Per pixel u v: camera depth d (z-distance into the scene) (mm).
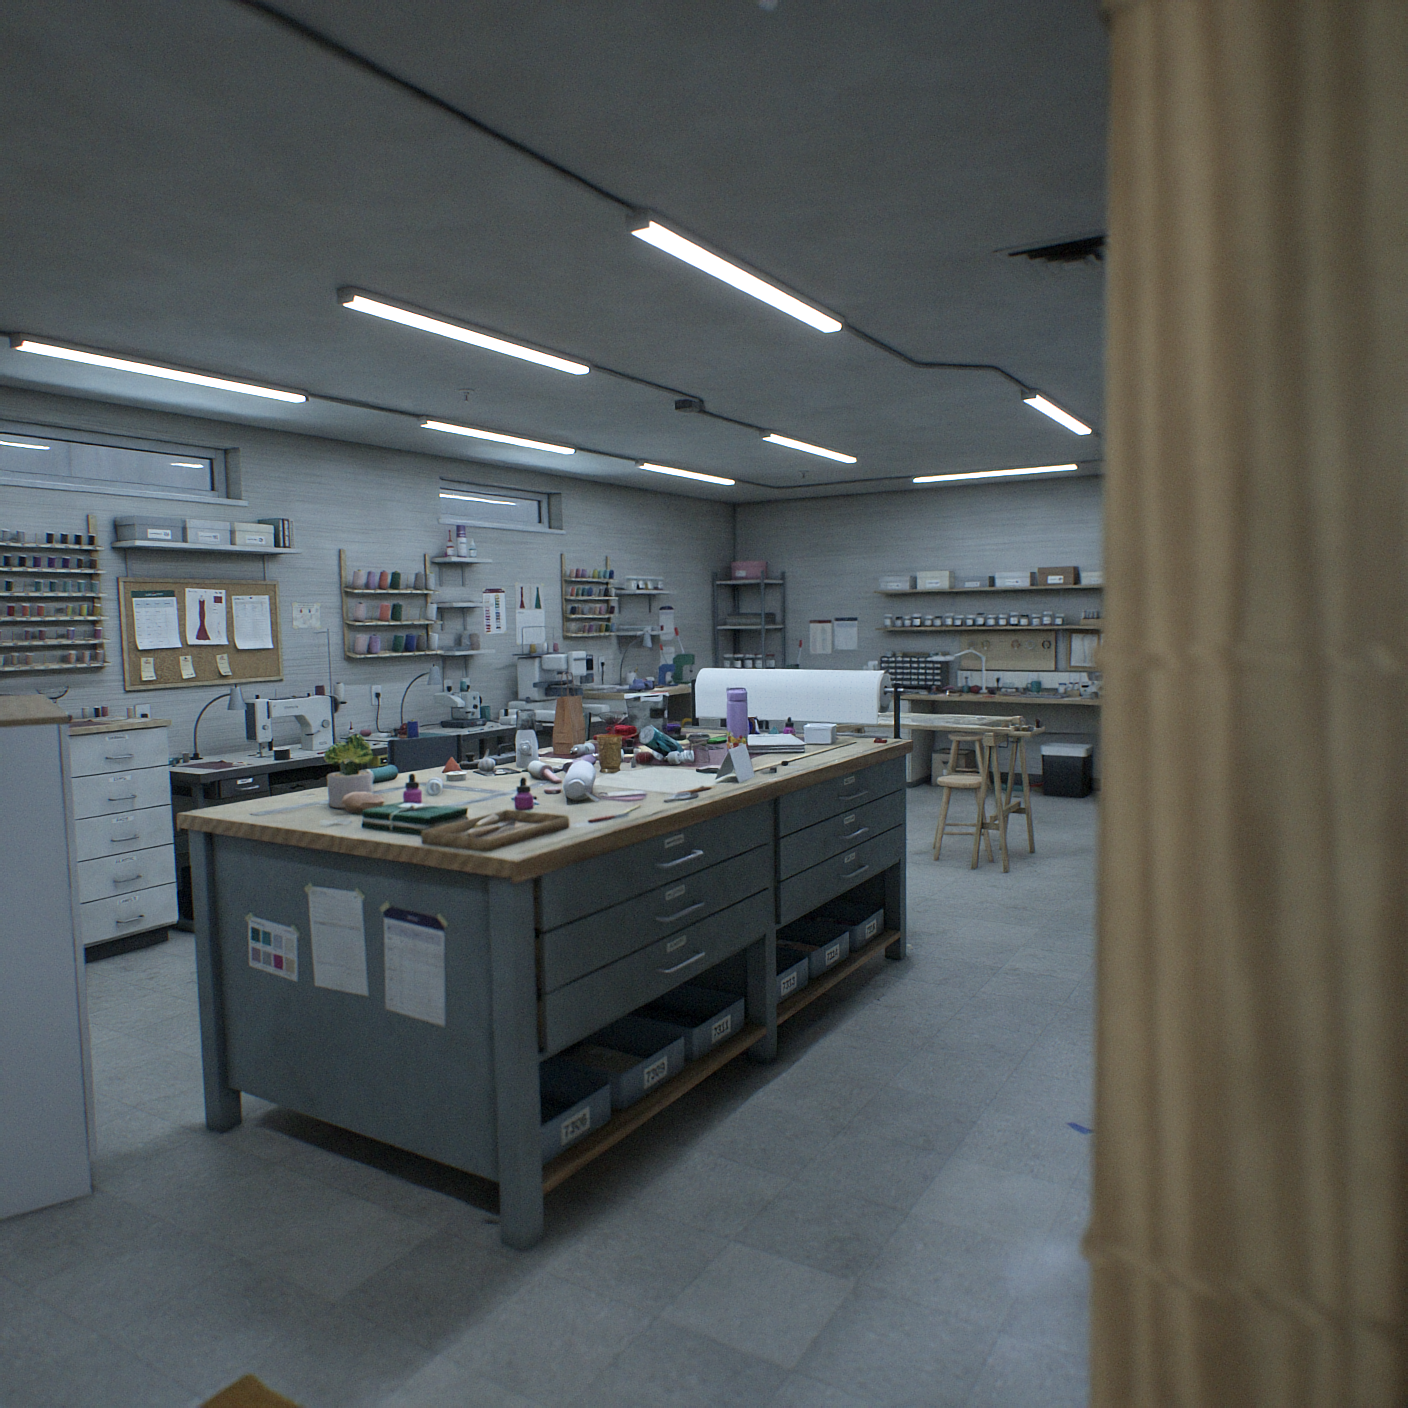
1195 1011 1068
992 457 7109
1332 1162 1015
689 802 2942
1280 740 1009
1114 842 1096
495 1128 2427
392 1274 2306
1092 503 8137
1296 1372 1047
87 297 3318
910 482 8404
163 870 4680
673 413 5378
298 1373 2007
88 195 2532
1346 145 943
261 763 4973
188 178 2445
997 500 8514
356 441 6056
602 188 2541
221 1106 2957
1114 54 1035
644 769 3588
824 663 9431
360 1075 2661
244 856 2837
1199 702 1043
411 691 6510
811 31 1871
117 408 4923
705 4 1783
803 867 3490
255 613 5557
